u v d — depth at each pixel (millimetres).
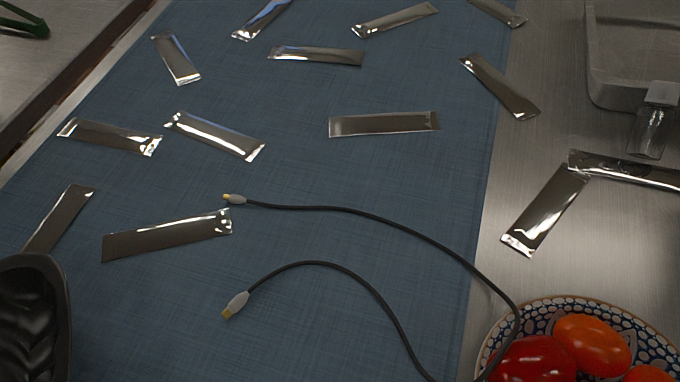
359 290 490
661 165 572
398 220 540
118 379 446
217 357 455
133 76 716
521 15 768
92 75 724
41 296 465
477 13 775
